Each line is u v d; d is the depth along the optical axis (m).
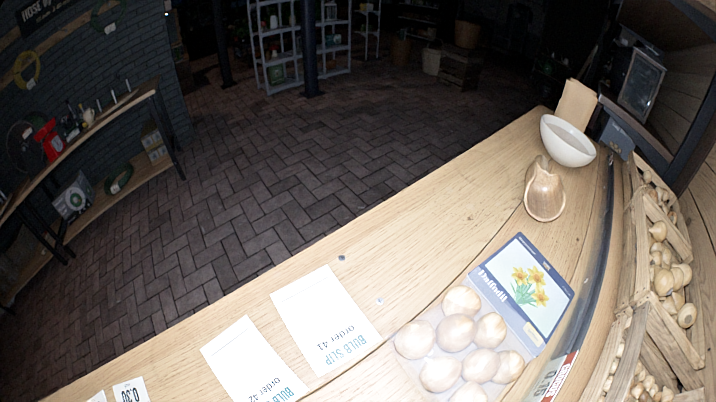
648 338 0.132
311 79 2.399
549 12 2.735
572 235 0.309
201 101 2.684
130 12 0.770
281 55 2.500
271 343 0.212
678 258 0.201
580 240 0.302
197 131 2.109
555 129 0.485
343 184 1.590
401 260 0.286
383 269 0.278
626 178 0.404
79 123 0.781
